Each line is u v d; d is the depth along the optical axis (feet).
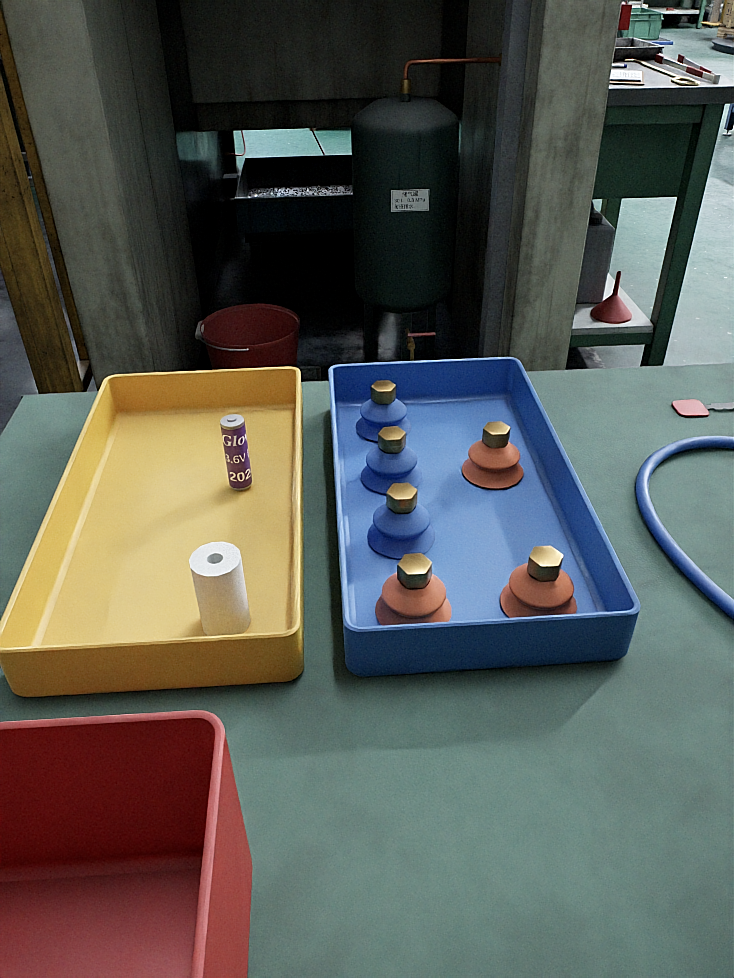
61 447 1.753
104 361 5.939
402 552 1.411
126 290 5.613
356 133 5.843
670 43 24.206
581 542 1.412
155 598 1.343
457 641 1.165
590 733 1.120
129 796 0.881
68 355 5.585
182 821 0.919
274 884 0.950
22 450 1.746
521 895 0.934
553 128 5.143
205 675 1.172
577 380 1.972
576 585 1.354
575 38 4.827
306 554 1.446
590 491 1.591
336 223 10.322
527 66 5.165
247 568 1.402
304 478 1.642
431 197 5.947
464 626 1.146
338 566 1.418
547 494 1.569
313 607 1.334
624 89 5.929
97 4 4.851
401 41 8.351
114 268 5.509
